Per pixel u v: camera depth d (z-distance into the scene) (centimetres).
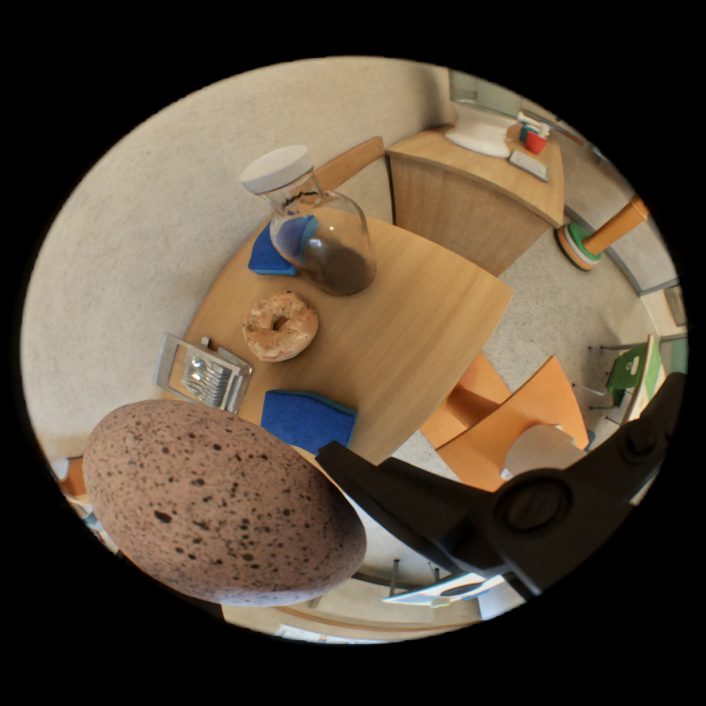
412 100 13.3
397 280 21.7
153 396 28.0
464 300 20.1
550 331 82.5
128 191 5.8
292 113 10.3
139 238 12.1
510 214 29.0
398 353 21.2
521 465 25.5
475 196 30.8
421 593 35.3
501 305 19.2
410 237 21.7
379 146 26.0
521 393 31.7
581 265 70.8
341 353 22.4
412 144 26.7
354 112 14.6
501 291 19.2
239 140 11.0
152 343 23.4
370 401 21.4
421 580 75.9
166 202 11.8
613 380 45.1
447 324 20.4
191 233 18.6
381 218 56.3
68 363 7.9
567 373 78.0
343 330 22.5
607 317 68.7
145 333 21.3
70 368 8.4
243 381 23.1
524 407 31.2
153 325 22.1
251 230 27.1
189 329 27.8
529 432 29.4
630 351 36.2
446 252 20.7
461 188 30.9
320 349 22.9
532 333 85.4
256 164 6.5
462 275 20.3
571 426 27.4
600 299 70.7
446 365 20.2
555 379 29.9
